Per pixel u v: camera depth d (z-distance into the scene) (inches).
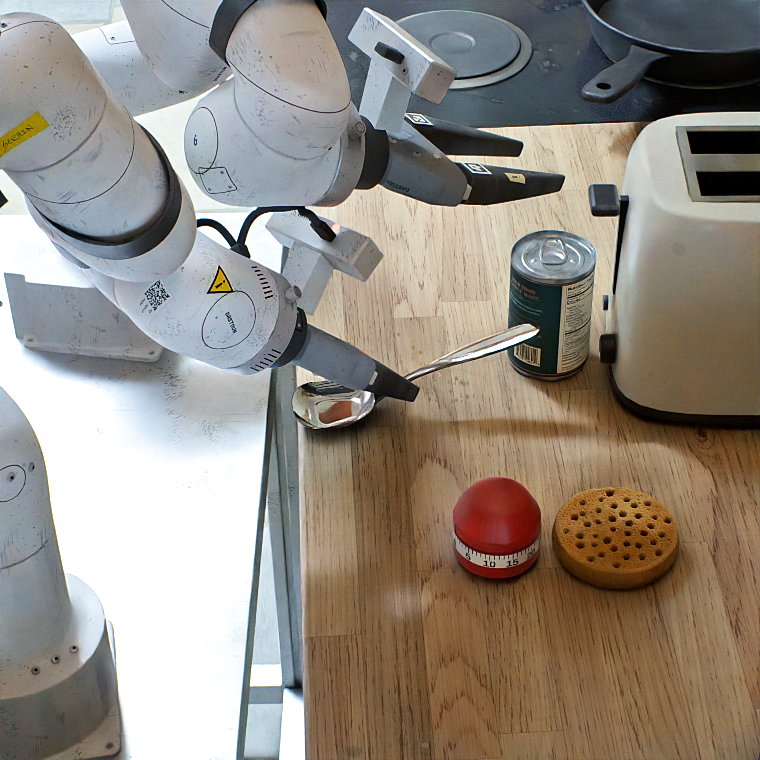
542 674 44.27
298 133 41.35
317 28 42.19
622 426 51.73
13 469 41.00
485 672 44.35
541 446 51.09
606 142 64.24
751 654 44.67
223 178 42.66
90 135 37.68
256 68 41.10
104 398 58.36
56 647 45.44
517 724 43.02
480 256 58.68
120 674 48.87
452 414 52.29
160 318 42.89
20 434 41.25
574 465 50.42
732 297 48.33
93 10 149.55
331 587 46.77
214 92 42.91
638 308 49.60
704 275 47.97
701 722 42.97
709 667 44.36
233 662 49.15
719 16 71.03
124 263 40.44
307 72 41.24
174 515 53.88
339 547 47.95
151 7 43.30
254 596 51.89
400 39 44.20
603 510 47.91
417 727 42.99
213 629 50.14
